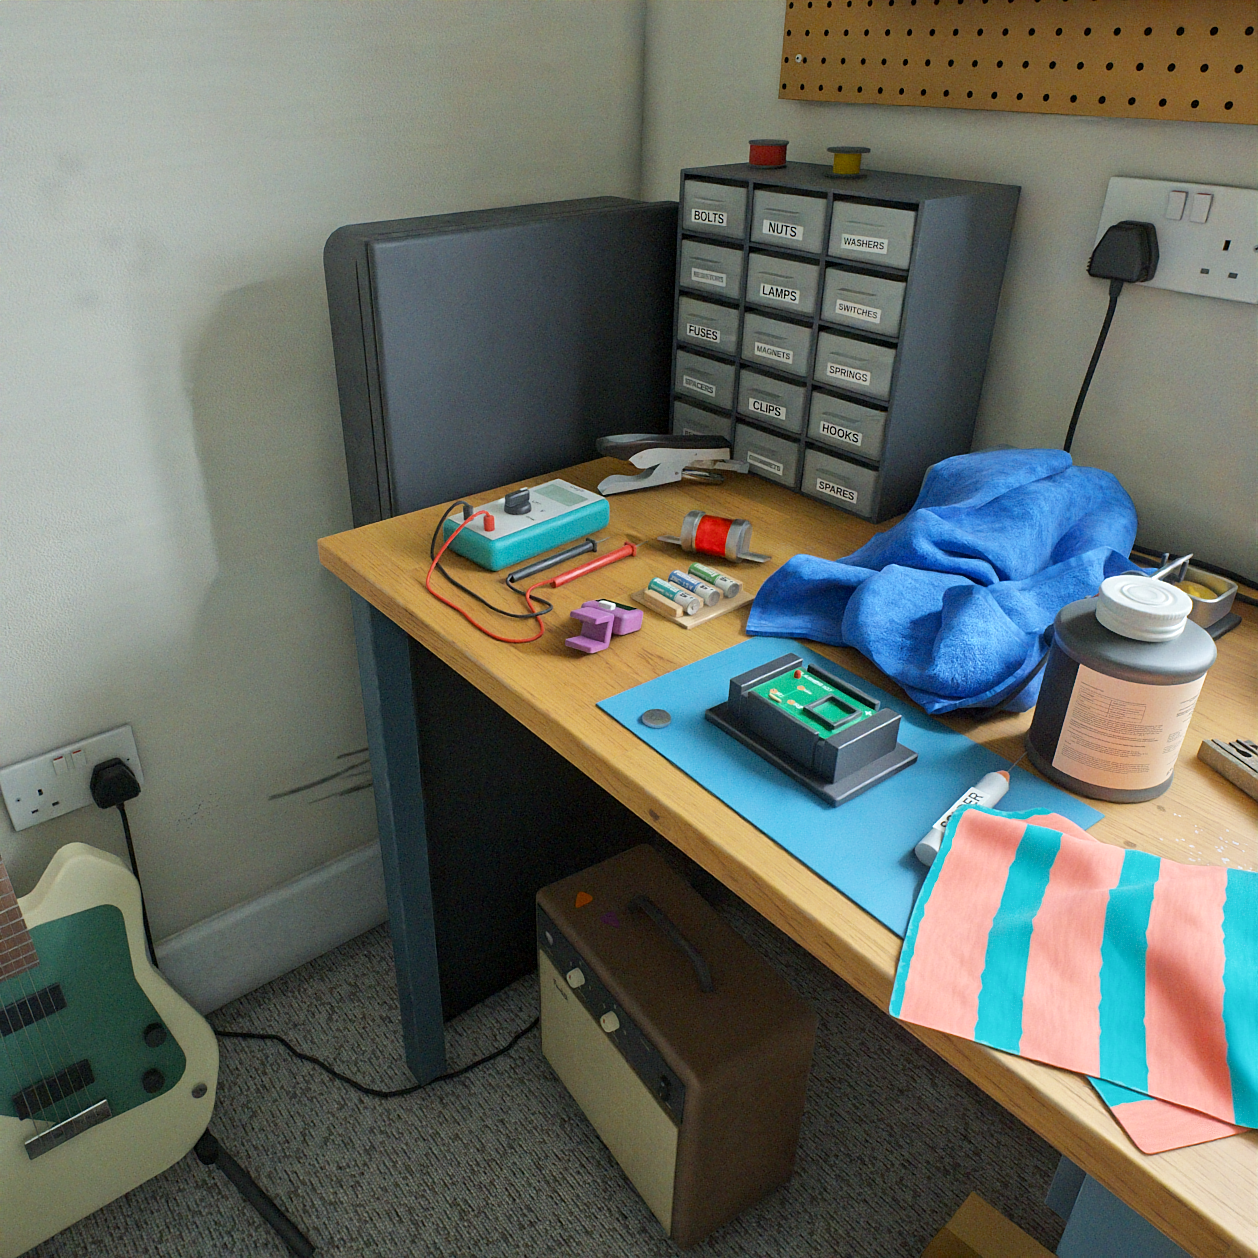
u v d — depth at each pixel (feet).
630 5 4.133
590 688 2.492
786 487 3.572
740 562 3.083
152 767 4.126
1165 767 2.094
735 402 3.644
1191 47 2.660
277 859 4.703
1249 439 2.898
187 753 4.200
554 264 3.454
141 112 3.217
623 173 4.424
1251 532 2.966
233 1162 3.899
